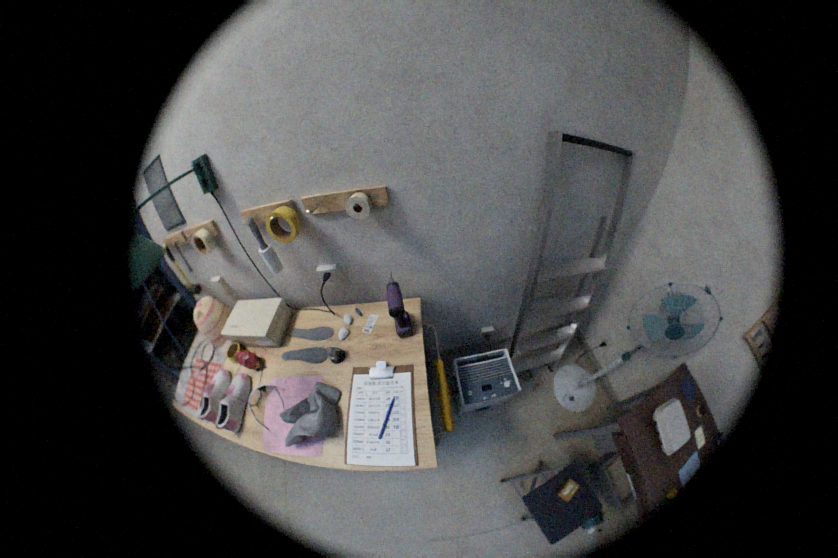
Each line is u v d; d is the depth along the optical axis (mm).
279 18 157
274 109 315
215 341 488
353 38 269
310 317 733
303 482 542
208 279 548
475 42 328
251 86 247
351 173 487
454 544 386
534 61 369
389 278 778
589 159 587
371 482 668
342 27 242
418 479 724
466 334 1249
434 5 250
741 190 274
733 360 278
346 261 678
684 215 596
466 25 296
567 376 1200
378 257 697
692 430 283
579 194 682
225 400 309
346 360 609
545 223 613
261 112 304
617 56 339
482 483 713
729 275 373
